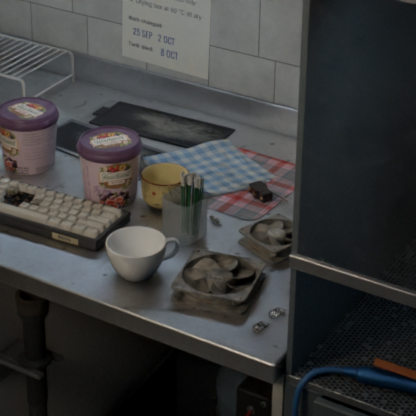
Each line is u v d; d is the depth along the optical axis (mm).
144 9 2516
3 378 2169
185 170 2168
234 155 2339
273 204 2178
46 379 2146
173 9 2479
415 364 1805
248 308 1884
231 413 2277
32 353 2106
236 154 2344
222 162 2311
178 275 1919
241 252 2032
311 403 1773
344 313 1913
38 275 1956
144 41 2545
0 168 2283
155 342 2650
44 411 2166
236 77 2457
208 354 1813
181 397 2748
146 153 2346
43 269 1972
